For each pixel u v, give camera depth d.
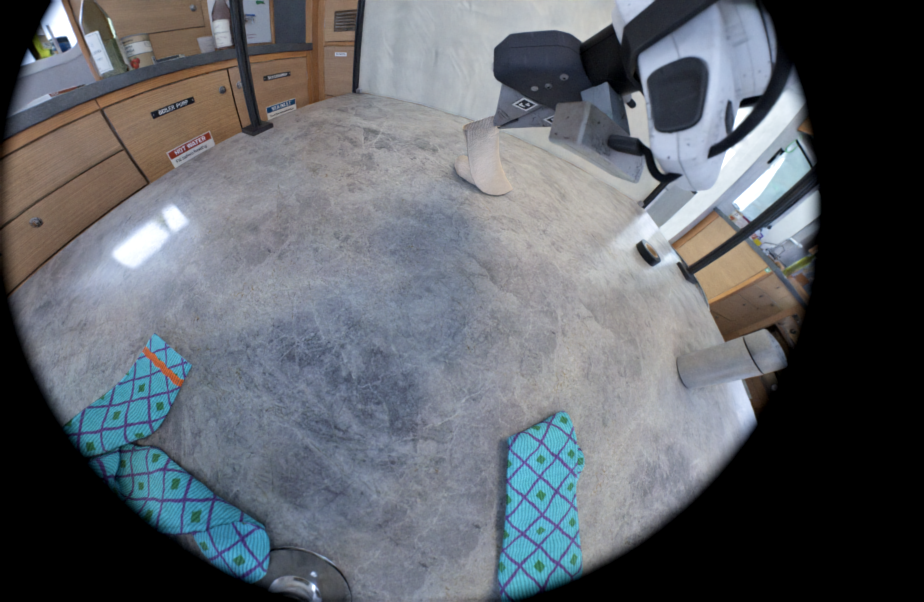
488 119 0.227
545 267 0.202
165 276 0.109
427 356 0.125
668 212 0.907
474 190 0.295
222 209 0.188
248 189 0.221
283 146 0.314
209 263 0.137
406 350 0.127
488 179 0.281
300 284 0.151
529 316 0.155
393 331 0.137
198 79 0.328
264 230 0.182
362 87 0.679
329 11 0.545
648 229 0.335
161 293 0.097
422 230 0.220
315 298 0.145
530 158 0.456
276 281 0.146
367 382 0.104
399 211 0.237
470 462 0.065
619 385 0.090
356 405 0.091
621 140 0.062
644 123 0.327
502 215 0.262
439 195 0.271
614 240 0.265
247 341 0.103
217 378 0.075
